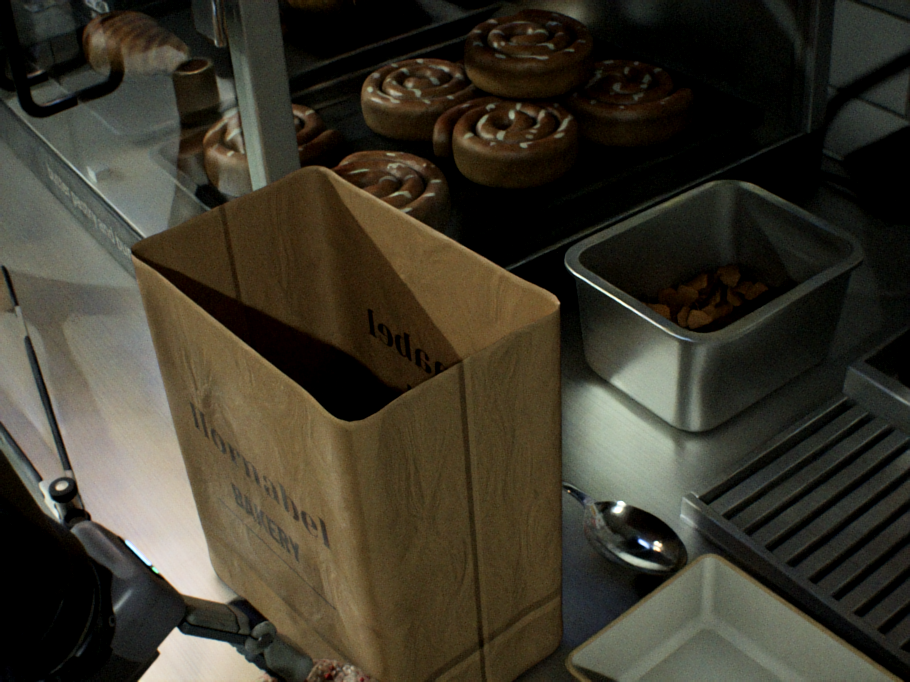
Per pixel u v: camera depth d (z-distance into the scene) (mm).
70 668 287
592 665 509
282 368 574
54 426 660
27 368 748
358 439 393
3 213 919
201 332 458
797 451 620
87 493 649
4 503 245
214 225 511
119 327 778
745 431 658
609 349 677
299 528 468
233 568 569
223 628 350
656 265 723
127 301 803
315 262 561
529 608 512
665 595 529
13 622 253
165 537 619
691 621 544
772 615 519
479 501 453
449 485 436
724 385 637
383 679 471
